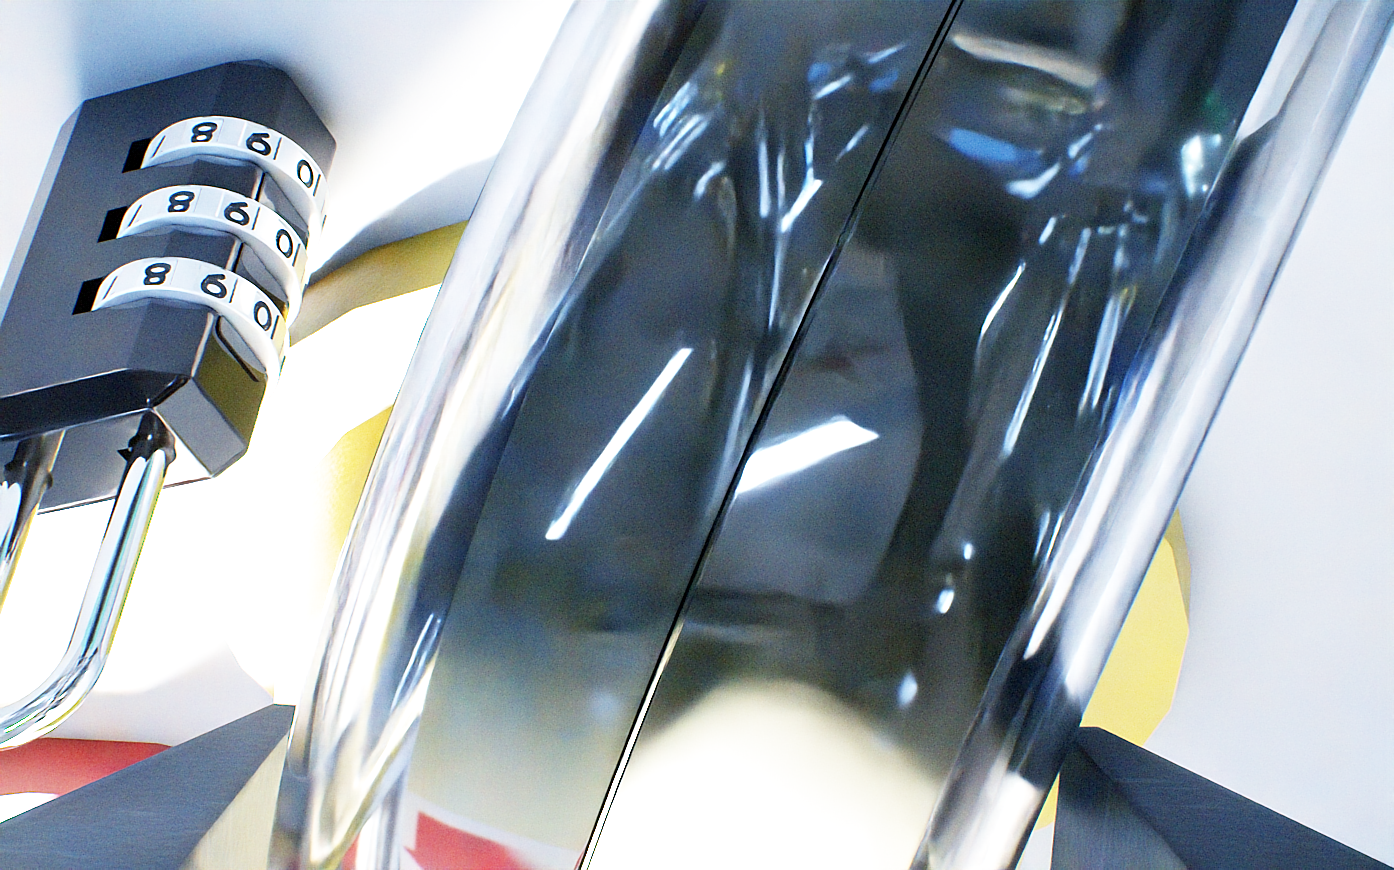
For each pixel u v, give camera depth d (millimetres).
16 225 271
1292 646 292
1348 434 268
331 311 265
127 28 251
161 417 229
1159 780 128
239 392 234
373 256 266
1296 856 118
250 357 236
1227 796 126
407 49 248
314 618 267
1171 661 284
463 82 250
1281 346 261
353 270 267
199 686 321
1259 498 276
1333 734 301
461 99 252
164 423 229
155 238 237
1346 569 282
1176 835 121
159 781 123
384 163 259
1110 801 128
